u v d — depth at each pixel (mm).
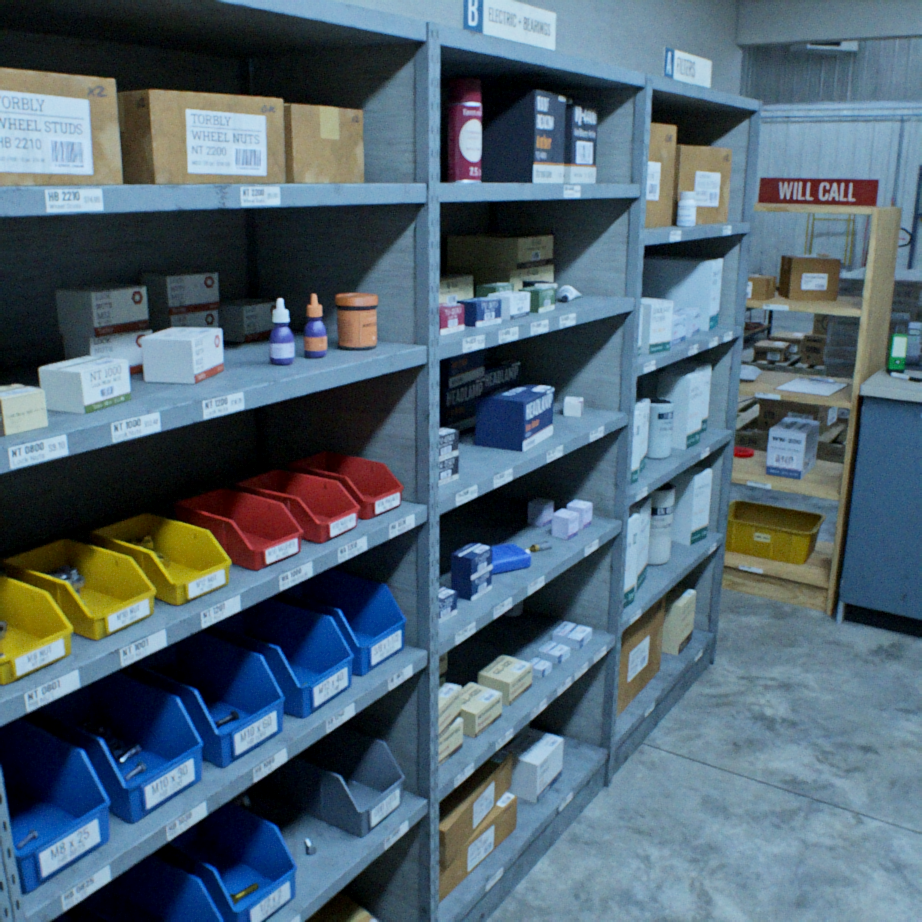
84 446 1170
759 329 10853
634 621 2999
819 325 8730
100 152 1217
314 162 1561
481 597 2150
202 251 1839
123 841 1343
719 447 3406
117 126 1234
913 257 14446
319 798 1910
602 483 2656
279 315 1527
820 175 14924
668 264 3167
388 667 1839
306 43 1620
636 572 2938
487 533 2538
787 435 4075
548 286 2289
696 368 3204
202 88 1776
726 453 3390
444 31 1636
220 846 1823
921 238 14337
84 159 1197
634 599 2916
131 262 1708
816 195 4118
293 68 1774
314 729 1640
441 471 1937
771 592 4166
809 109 14781
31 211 1063
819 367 8702
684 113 3207
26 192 1054
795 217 15275
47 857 1246
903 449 3629
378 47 1663
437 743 1985
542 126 2068
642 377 3322
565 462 2706
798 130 14950
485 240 2398
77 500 1692
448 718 2110
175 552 1517
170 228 1768
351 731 2018
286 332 1536
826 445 5707
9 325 1532
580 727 2883
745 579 4219
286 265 1892
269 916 1665
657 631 3206
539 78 2167
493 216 2647
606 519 2648
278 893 1665
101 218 1642
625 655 2978
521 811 2554
